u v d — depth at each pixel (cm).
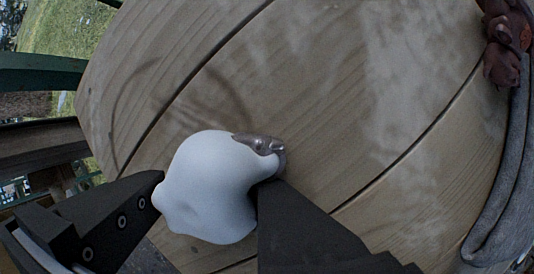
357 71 9.5
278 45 10.2
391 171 9.7
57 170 18.2
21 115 107.5
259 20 10.2
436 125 8.8
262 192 8.7
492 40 5.2
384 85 9.3
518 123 5.2
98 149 14.5
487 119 7.5
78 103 14.8
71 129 20.2
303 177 10.8
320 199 10.7
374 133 9.7
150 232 14.2
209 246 12.9
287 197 8.2
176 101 11.8
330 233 5.6
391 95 9.2
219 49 11.5
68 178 19.5
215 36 10.8
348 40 9.4
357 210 10.4
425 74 8.6
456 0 6.9
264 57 10.4
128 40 12.2
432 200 9.2
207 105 11.4
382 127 9.6
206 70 11.2
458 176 8.6
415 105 9.0
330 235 5.4
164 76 11.8
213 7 10.6
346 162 10.2
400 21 8.4
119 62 12.7
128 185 7.8
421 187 9.3
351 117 9.9
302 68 10.1
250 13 10.2
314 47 9.8
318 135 10.3
